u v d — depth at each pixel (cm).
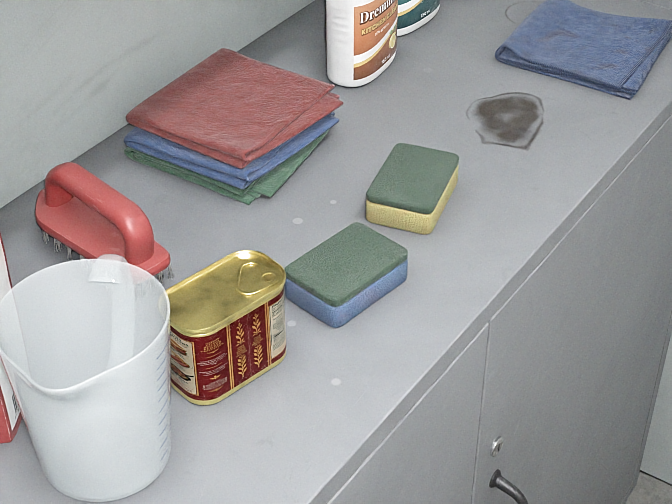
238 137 114.8
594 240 123.9
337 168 119.6
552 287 117.6
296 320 102.2
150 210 114.4
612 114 127.0
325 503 89.6
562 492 153.1
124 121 126.1
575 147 122.2
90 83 119.6
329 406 94.4
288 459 90.2
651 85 131.6
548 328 121.5
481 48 138.1
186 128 116.0
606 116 126.7
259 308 92.5
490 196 115.8
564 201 115.1
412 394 96.4
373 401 94.8
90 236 105.5
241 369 94.6
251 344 94.0
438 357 98.6
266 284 93.2
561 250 115.7
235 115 118.0
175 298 92.3
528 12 144.8
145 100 120.5
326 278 101.5
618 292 140.0
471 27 142.0
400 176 112.9
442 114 127.2
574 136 123.8
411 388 95.9
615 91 130.2
